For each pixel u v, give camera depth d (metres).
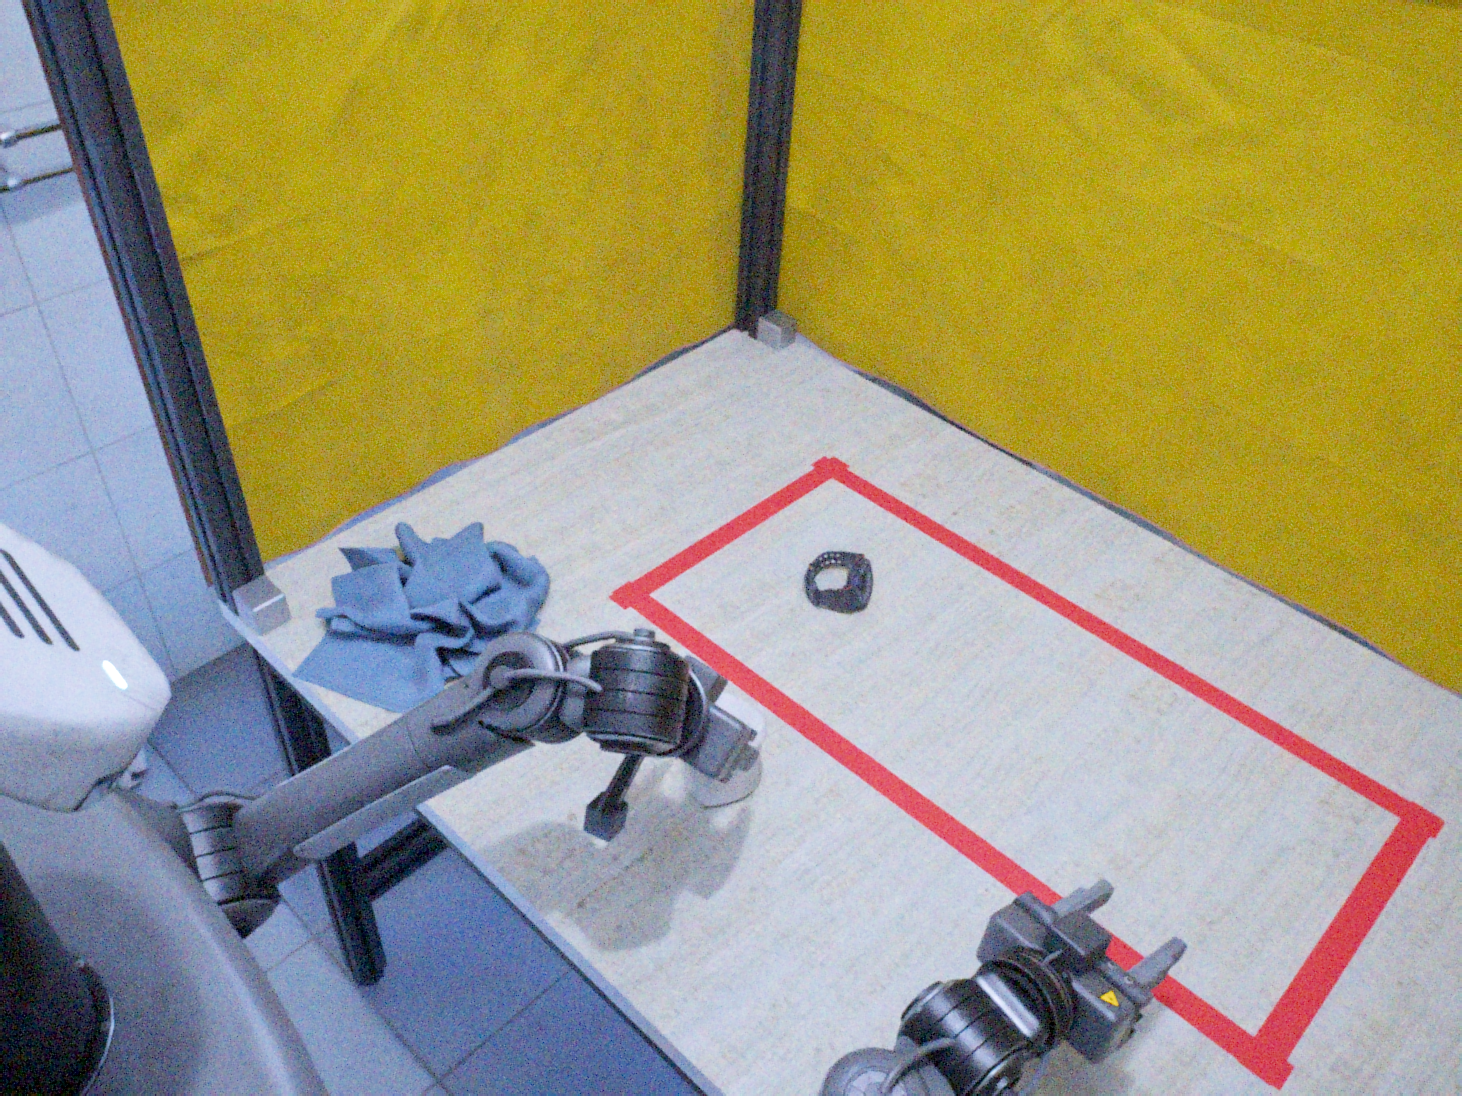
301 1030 1.682
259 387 1.171
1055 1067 0.924
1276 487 1.270
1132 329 1.308
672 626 1.252
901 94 1.371
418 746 0.826
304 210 1.116
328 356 1.218
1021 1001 0.813
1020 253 1.358
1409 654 1.249
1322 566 1.279
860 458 1.479
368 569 1.230
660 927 0.996
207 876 0.838
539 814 1.073
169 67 0.965
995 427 1.499
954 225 1.413
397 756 0.829
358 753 0.840
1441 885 1.063
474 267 1.292
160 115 0.978
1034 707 1.194
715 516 1.385
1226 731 1.182
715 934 0.994
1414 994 0.984
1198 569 1.357
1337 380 1.173
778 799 1.097
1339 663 1.259
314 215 1.125
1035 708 1.193
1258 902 1.041
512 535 1.345
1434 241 1.056
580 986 1.749
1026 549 1.369
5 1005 0.372
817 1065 0.917
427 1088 1.631
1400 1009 0.974
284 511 1.268
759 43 1.419
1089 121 1.228
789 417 1.535
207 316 1.096
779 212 1.562
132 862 0.475
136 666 0.343
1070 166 1.265
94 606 0.361
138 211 0.963
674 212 1.494
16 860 0.474
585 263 1.408
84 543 1.873
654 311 1.559
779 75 1.431
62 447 1.769
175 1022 0.429
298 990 1.724
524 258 1.346
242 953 0.455
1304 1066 0.934
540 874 1.028
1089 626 1.281
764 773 1.118
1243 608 1.314
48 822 0.487
